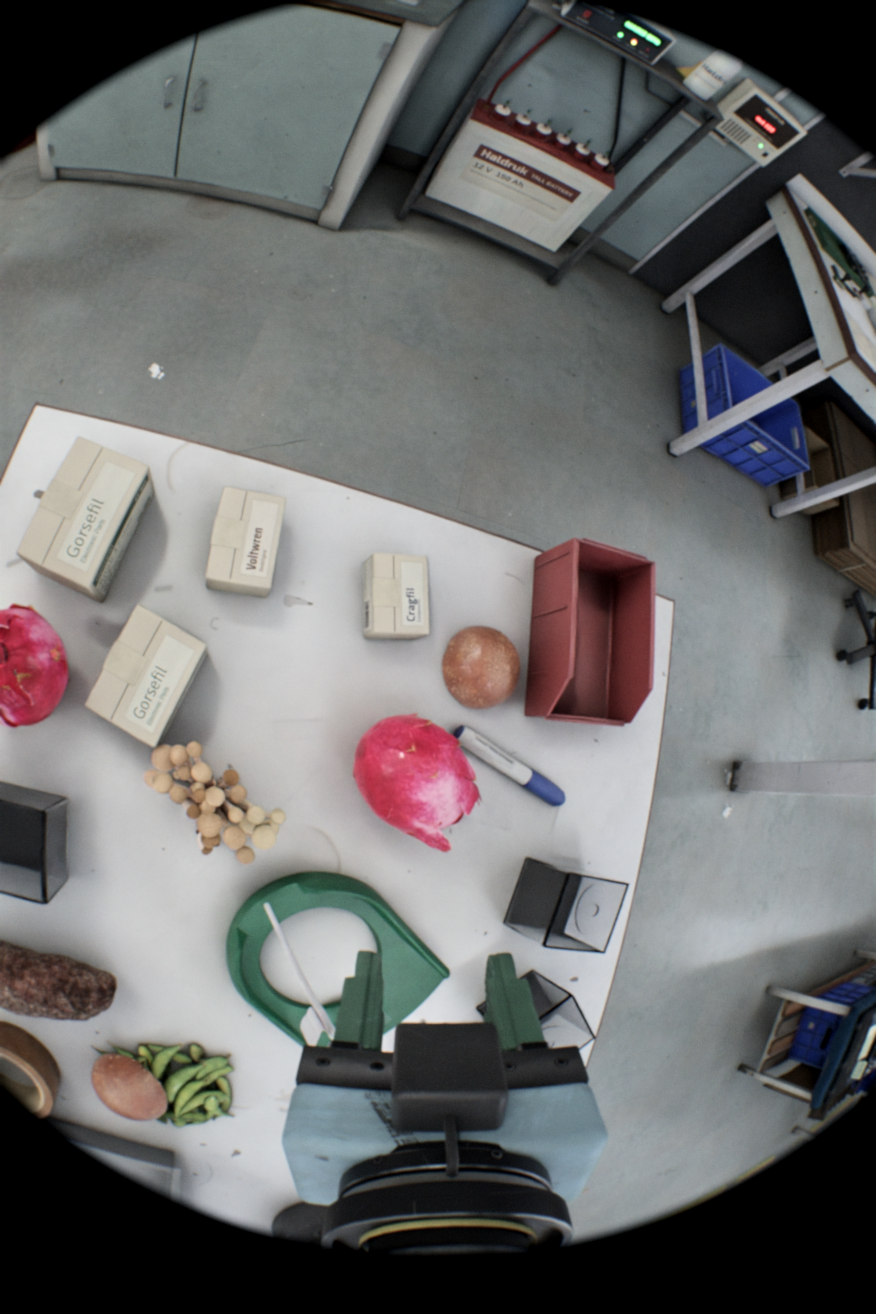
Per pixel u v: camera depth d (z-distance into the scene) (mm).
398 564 498
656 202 1548
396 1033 139
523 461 1548
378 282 1474
